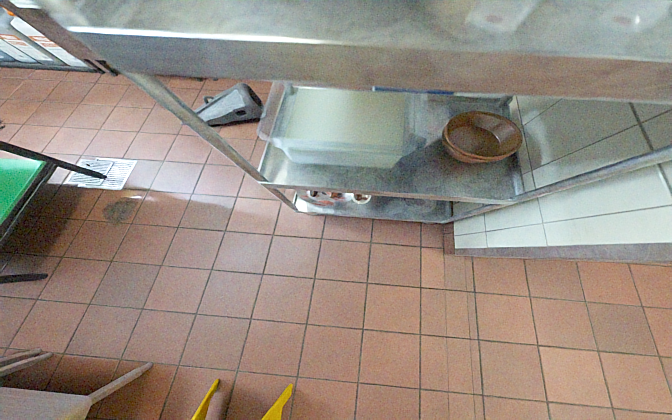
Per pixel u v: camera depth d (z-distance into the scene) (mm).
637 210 329
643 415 744
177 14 195
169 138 1174
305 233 980
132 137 1177
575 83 165
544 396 763
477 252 705
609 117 383
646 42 180
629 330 838
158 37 154
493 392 767
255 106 1096
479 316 856
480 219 717
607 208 367
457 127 554
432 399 760
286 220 1003
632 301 876
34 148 1150
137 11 196
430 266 926
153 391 768
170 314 859
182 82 1329
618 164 302
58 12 145
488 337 829
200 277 911
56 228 989
